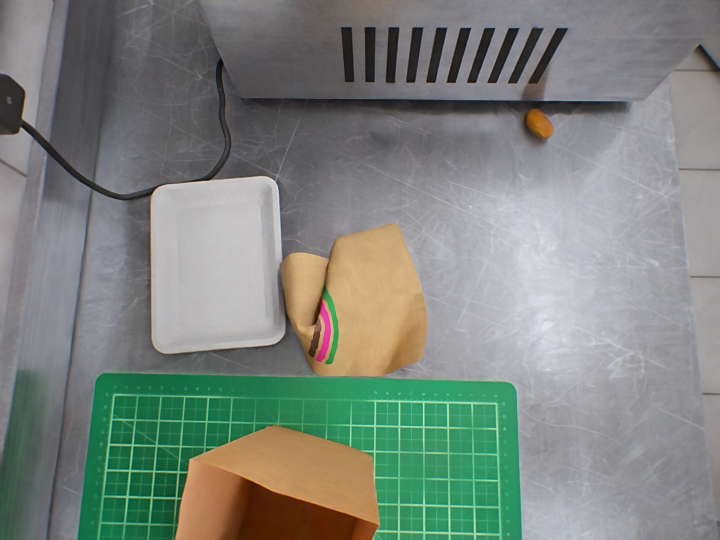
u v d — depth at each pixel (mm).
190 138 693
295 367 631
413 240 659
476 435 609
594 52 573
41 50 612
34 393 570
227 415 619
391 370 615
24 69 583
